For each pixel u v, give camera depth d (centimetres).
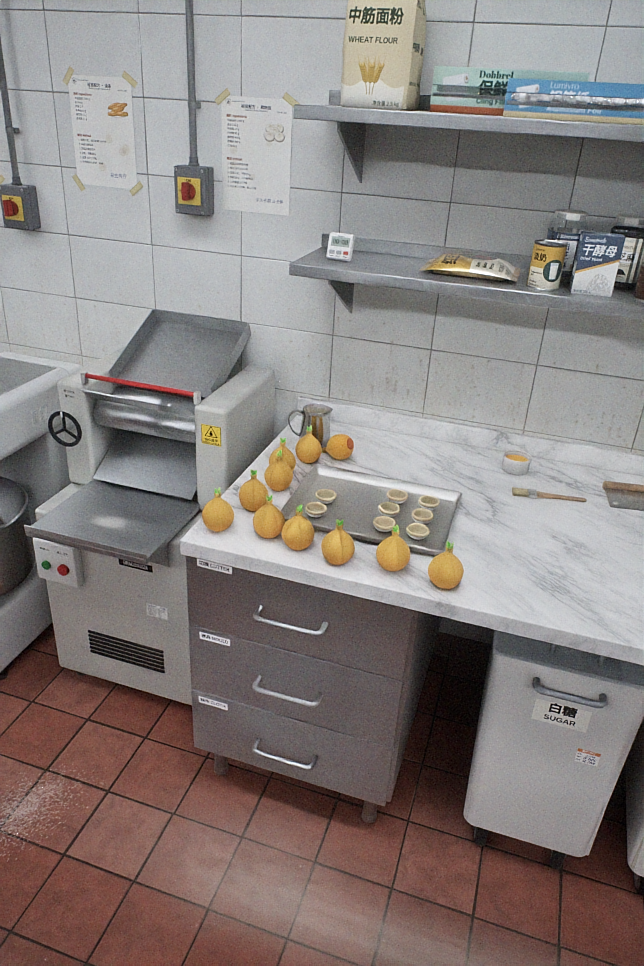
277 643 171.9
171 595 207.0
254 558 160.0
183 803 201.2
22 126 220.5
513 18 169.4
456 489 192.8
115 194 220.7
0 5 206.3
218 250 218.2
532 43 170.4
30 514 259.3
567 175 180.2
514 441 212.7
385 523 173.8
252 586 166.4
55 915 172.4
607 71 168.2
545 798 174.5
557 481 199.8
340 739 179.6
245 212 210.4
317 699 172.4
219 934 170.5
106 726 224.1
